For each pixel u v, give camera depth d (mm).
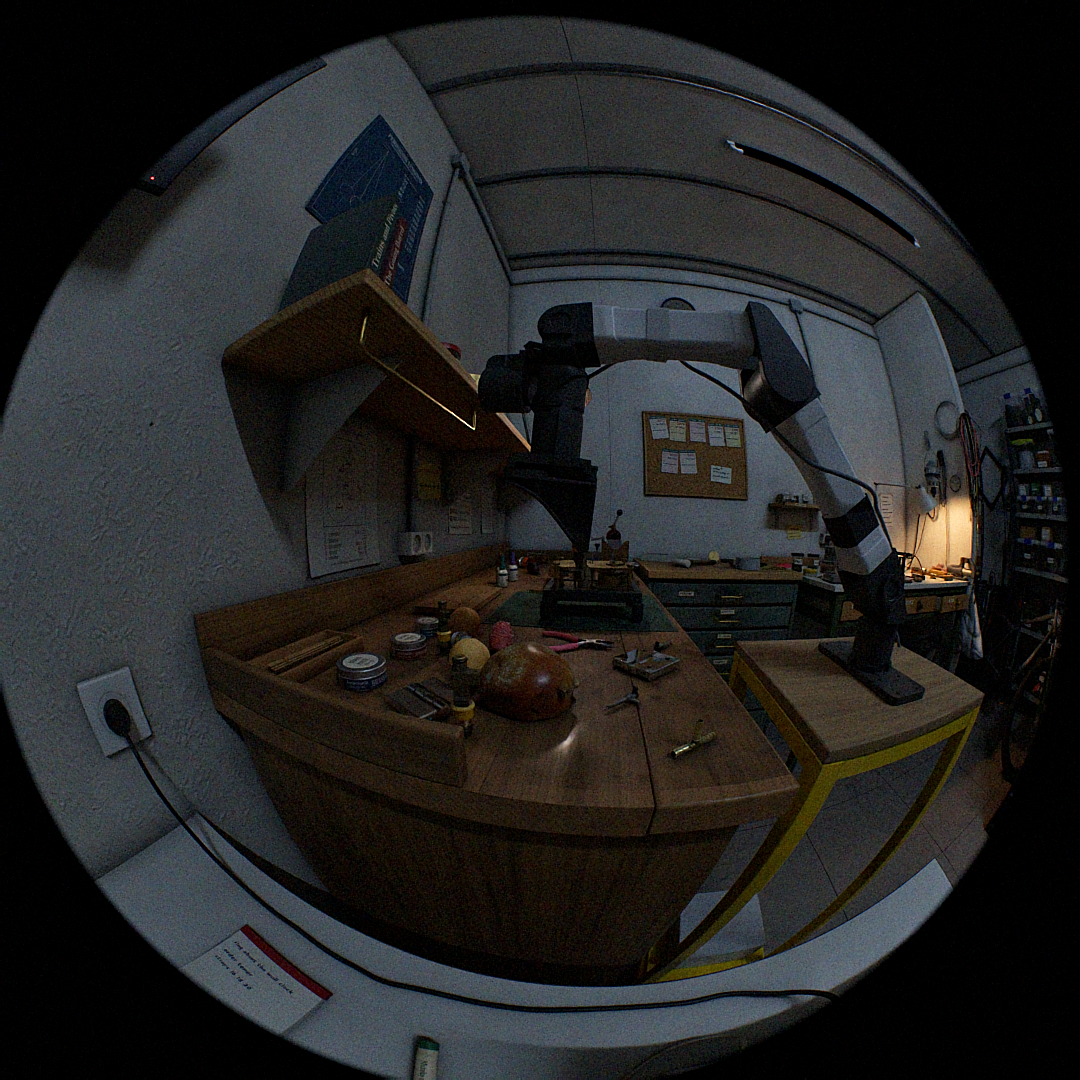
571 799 193
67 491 83
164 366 178
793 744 222
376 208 239
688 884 197
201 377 239
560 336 311
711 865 191
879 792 595
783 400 247
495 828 224
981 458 732
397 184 453
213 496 298
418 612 688
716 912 203
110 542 150
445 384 484
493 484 1551
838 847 477
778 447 1465
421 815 238
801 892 386
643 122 413
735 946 235
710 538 1599
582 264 1588
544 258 1513
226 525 323
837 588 878
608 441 1655
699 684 353
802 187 415
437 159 553
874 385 1217
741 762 203
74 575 99
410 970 104
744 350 265
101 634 130
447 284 874
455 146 610
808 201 483
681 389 1547
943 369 579
